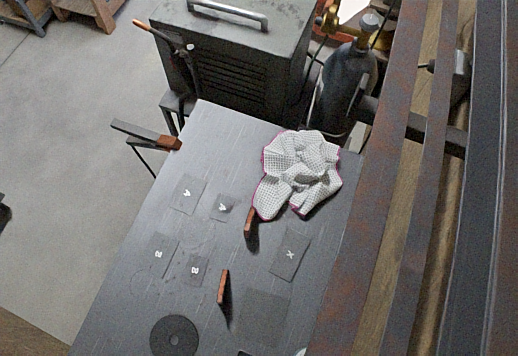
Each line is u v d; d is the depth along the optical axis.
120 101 2.043
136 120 1.988
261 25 0.962
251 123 0.989
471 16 0.738
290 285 0.806
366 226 0.332
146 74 2.131
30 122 1.975
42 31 2.246
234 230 0.860
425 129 0.386
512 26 0.121
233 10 0.951
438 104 0.398
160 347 0.735
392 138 0.374
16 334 1.277
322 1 1.964
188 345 0.739
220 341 0.750
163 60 1.169
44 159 1.872
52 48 2.228
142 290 0.793
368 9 1.772
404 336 0.291
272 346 0.747
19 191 1.787
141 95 2.062
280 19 1.004
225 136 0.970
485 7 0.146
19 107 2.021
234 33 0.976
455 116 0.660
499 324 0.077
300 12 1.019
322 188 0.871
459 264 0.101
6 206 1.682
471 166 0.116
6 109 2.014
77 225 1.717
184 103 1.301
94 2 2.013
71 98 2.051
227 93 1.192
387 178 0.354
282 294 0.797
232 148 0.955
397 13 1.376
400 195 0.865
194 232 0.855
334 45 2.258
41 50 2.221
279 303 0.788
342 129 1.239
